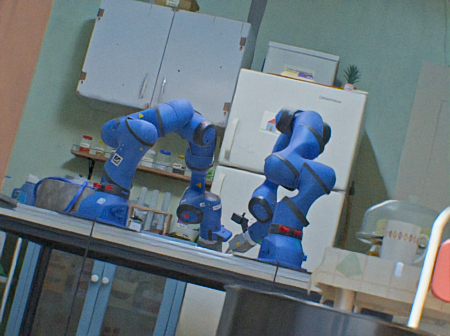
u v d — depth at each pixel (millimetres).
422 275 2068
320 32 5578
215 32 5324
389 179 5398
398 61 5501
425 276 2063
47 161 5638
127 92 5325
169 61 5326
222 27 5324
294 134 3763
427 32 5509
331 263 2249
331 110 4779
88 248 3576
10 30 1113
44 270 4631
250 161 4783
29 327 4592
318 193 3629
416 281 2219
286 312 1575
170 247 3550
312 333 1553
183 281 4557
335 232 4688
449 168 5218
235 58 5287
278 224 3598
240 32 5308
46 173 5627
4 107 1245
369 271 2234
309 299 3471
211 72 5289
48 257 4650
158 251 3540
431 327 5094
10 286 5544
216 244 4220
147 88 5315
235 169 4792
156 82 5330
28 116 5695
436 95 5287
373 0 5574
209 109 5257
